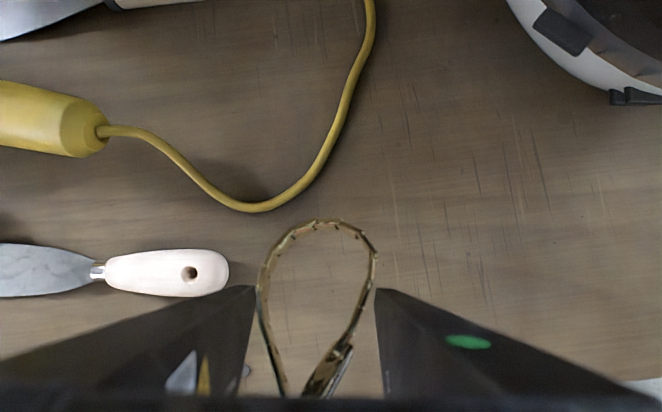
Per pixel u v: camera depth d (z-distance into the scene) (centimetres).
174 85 27.7
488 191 25.6
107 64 28.2
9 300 26.1
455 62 27.0
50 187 27.1
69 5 27.9
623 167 25.5
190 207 26.4
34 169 27.4
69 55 28.5
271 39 27.9
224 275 24.0
